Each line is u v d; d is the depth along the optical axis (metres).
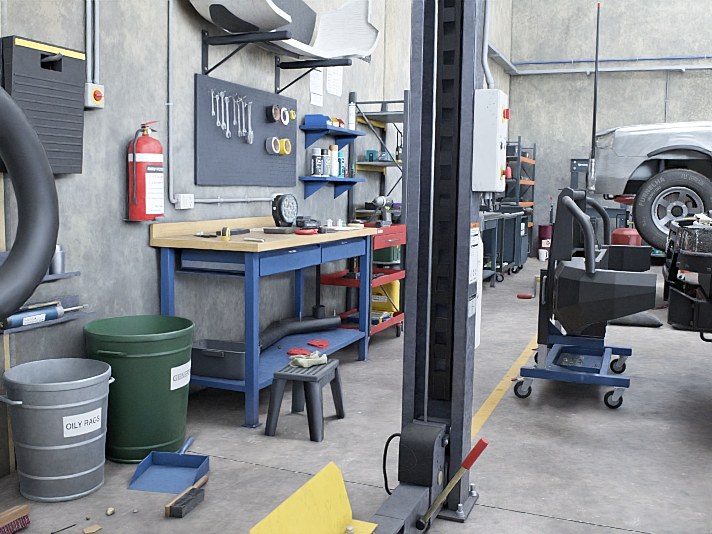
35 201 2.401
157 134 3.555
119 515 2.472
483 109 2.356
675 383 4.320
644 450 3.182
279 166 4.725
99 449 2.658
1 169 2.641
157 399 2.926
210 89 3.927
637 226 6.763
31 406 2.486
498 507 2.595
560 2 12.015
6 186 2.722
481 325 6.128
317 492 1.961
